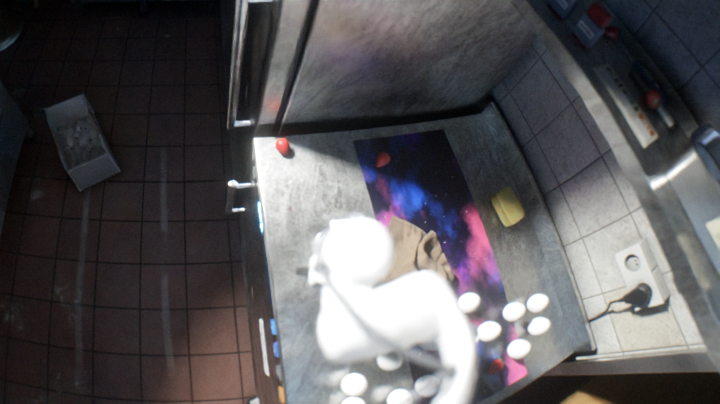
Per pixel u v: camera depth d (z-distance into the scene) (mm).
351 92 737
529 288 509
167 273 1262
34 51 2077
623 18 448
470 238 617
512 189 699
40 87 1883
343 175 738
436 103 829
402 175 738
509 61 733
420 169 747
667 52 344
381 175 737
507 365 393
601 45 434
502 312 482
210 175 1614
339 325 249
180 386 923
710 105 249
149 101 1896
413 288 261
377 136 815
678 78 318
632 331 276
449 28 615
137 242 1344
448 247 605
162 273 1259
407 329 232
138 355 997
